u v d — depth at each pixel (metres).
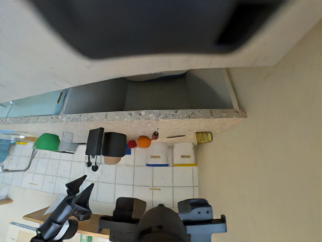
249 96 0.271
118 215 0.134
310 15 0.097
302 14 0.098
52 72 0.194
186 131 0.401
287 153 0.171
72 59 0.170
